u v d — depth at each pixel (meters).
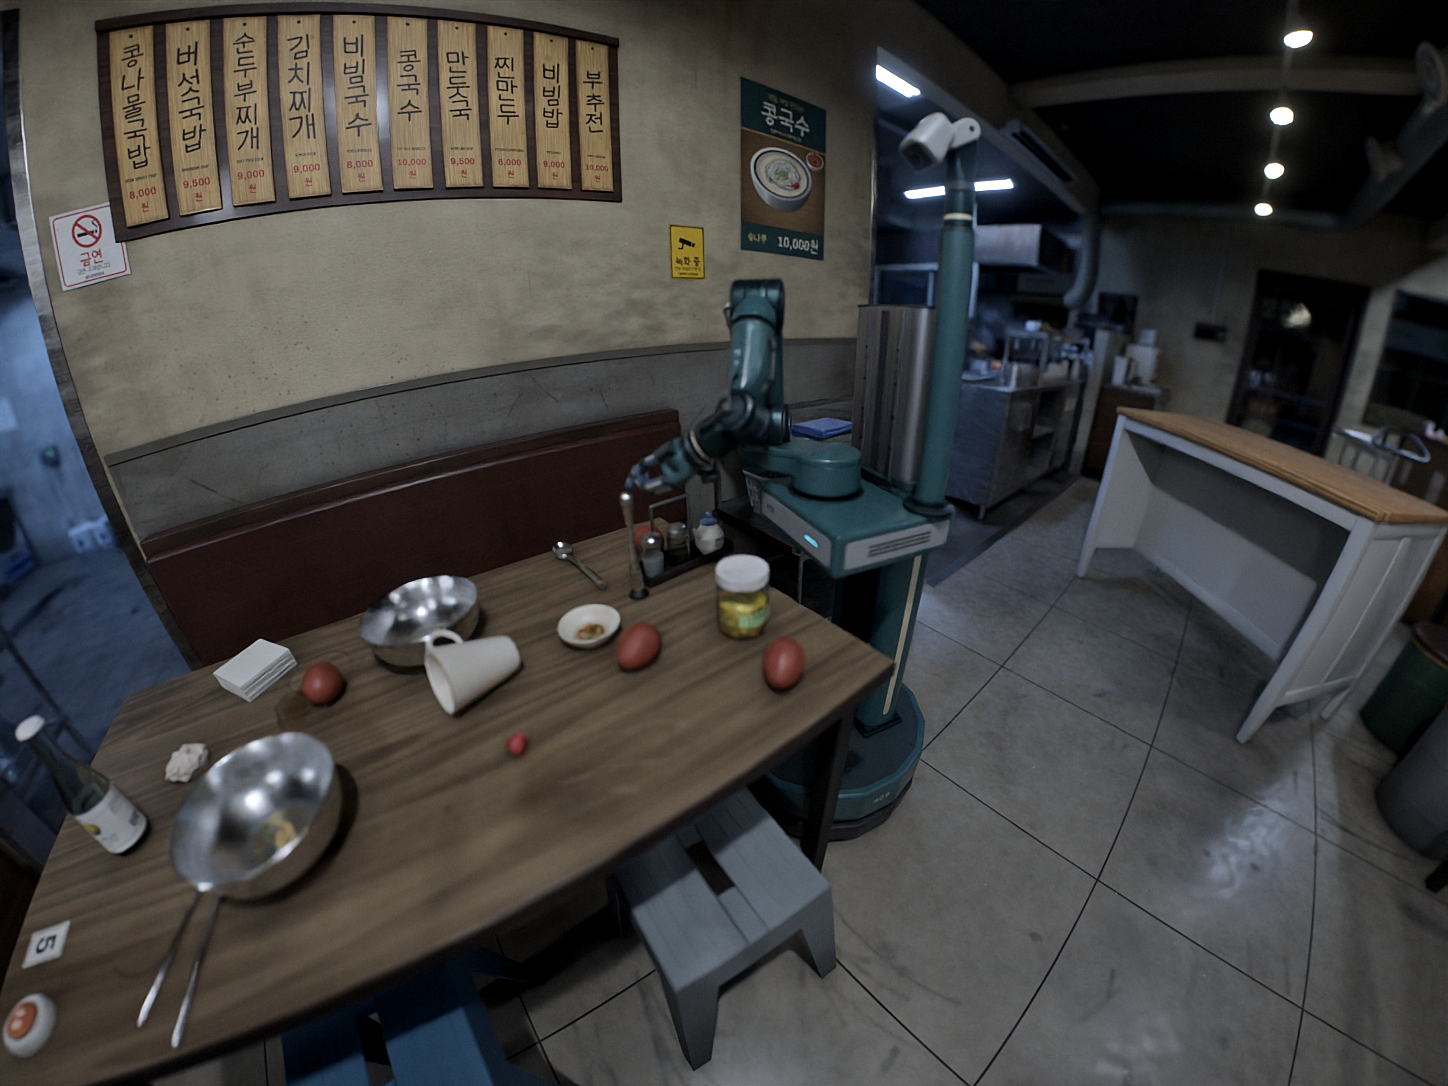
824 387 1.934
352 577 0.981
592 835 0.422
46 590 1.897
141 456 0.639
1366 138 1.175
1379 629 0.905
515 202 0.998
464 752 0.505
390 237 0.854
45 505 2.181
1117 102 1.922
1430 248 1.527
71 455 2.286
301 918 0.290
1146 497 1.953
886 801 1.003
